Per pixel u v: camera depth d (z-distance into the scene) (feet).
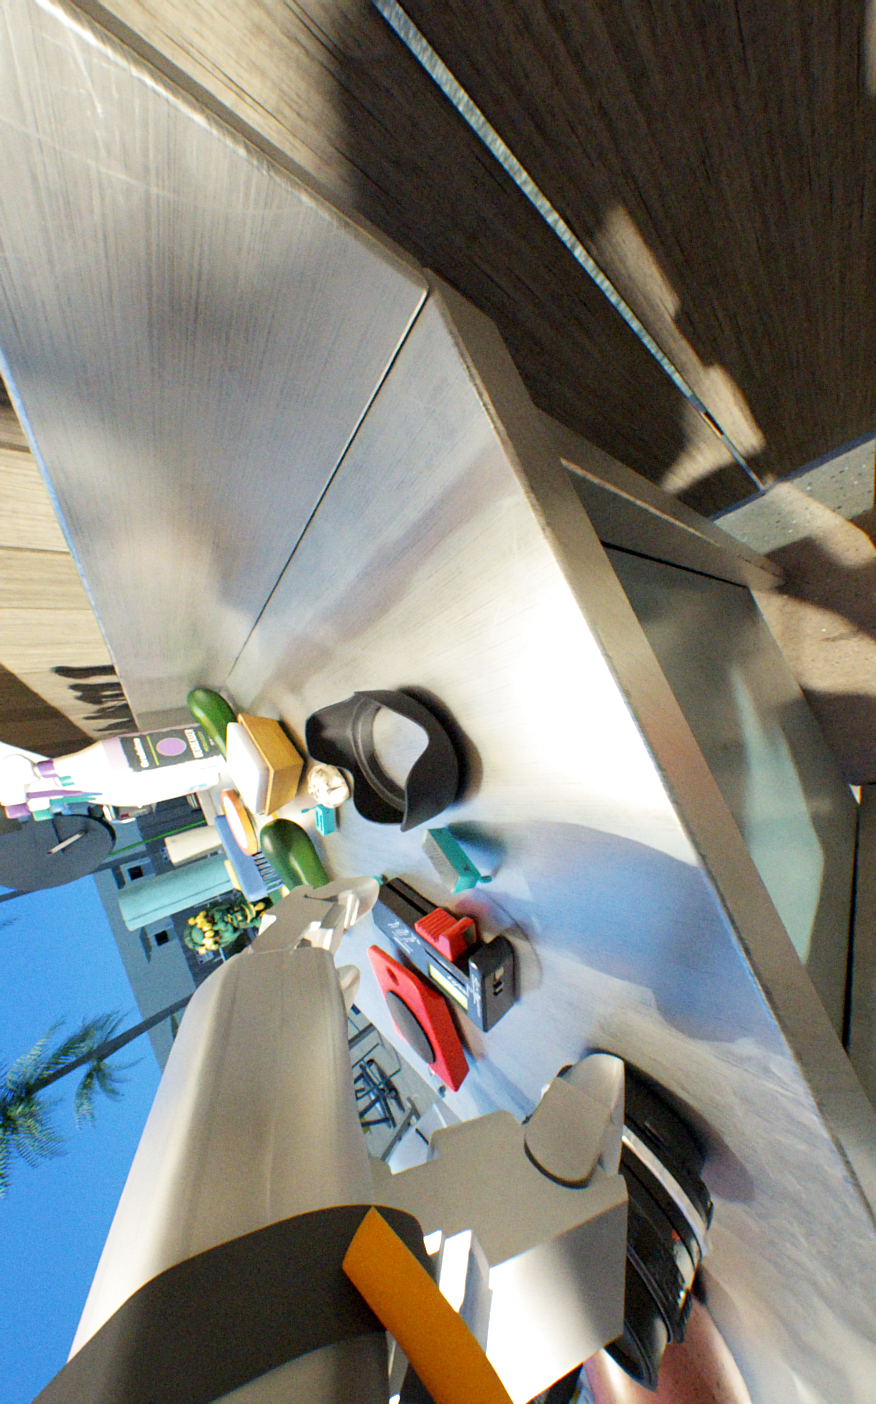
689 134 0.639
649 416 1.294
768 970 0.359
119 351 0.384
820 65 0.598
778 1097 0.361
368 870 1.028
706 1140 0.437
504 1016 0.701
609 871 0.435
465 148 0.590
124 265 0.324
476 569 0.459
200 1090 0.213
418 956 0.733
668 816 0.365
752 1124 0.389
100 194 0.284
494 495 0.411
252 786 1.340
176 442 0.499
